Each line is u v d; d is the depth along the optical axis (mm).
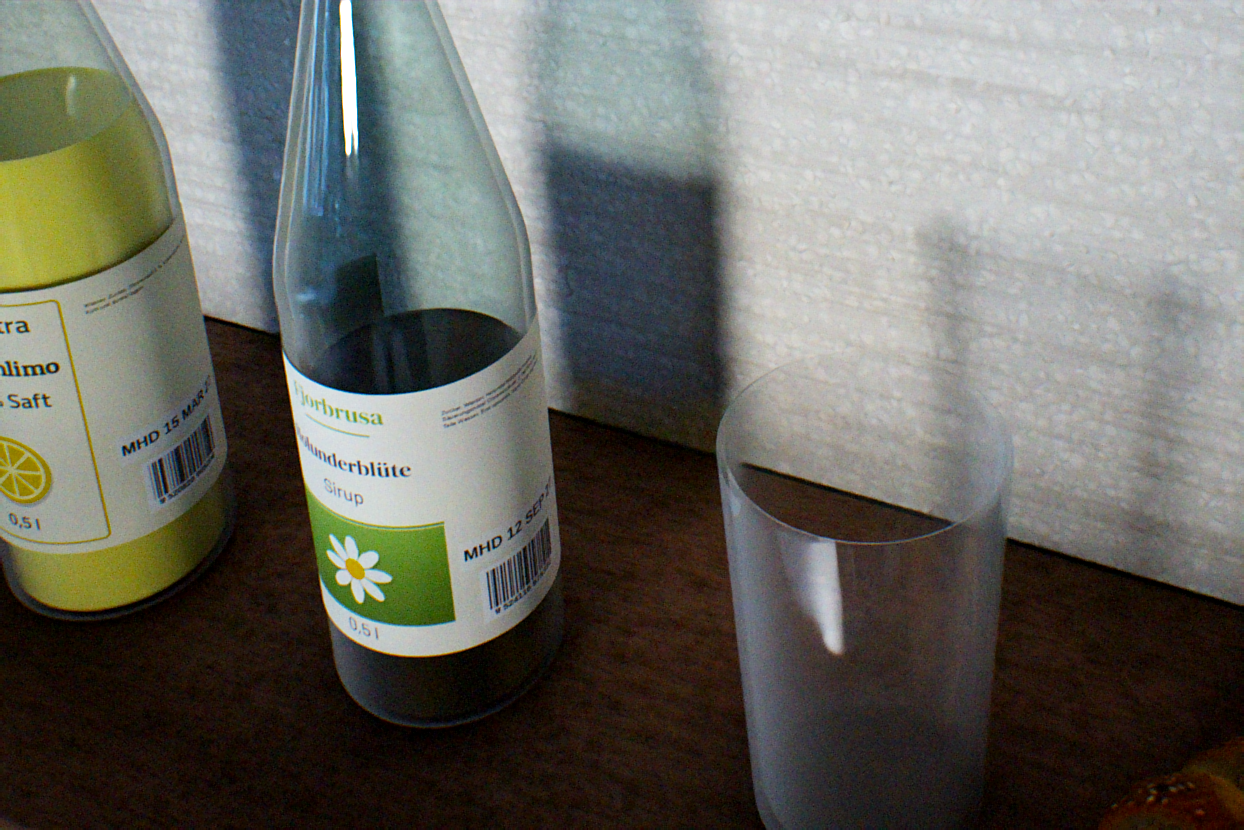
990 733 471
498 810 457
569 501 561
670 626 511
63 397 487
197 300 521
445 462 441
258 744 481
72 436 493
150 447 506
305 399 443
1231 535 502
